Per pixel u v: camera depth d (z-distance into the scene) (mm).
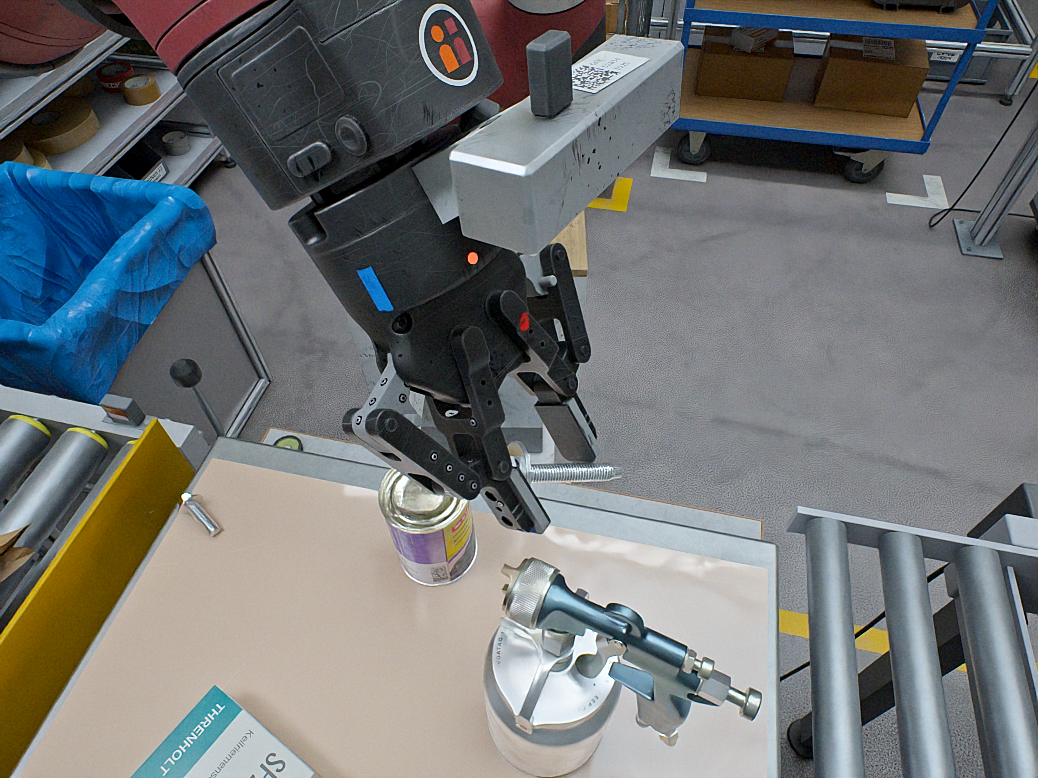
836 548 644
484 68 212
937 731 544
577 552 644
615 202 2370
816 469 1672
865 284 2083
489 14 743
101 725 557
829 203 2341
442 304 268
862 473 1662
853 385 1835
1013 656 579
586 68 197
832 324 1980
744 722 548
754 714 336
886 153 2294
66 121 2005
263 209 2390
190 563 645
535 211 165
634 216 2320
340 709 561
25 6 237
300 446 841
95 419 771
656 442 1733
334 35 187
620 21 1842
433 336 265
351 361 1930
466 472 275
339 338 1988
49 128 1983
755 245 2210
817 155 2526
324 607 615
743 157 2528
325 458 718
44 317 1586
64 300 1645
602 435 1750
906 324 1973
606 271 2146
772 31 2305
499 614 608
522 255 318
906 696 568
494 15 739
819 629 603
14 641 568
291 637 599
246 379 1785
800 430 1746
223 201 2426
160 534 667
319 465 713
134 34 248
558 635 381
